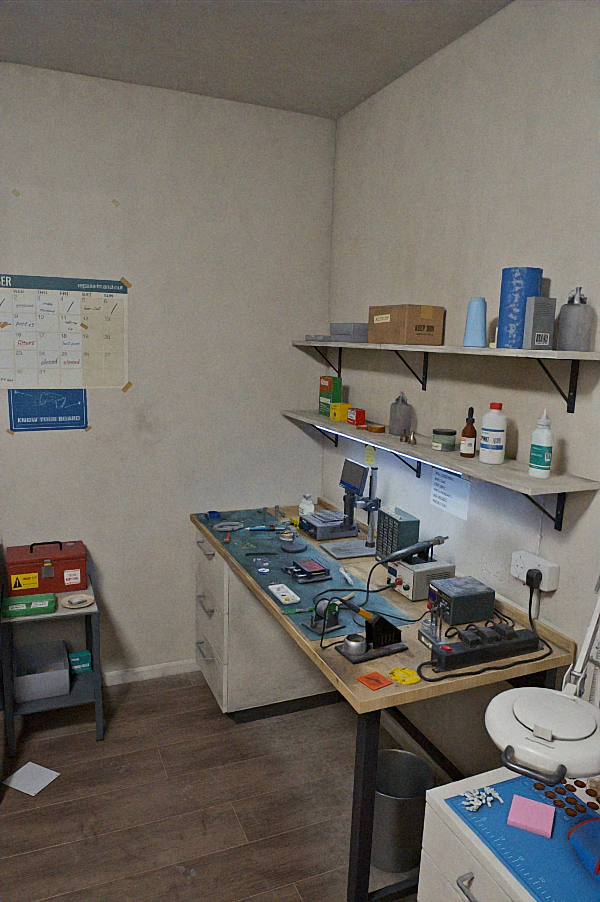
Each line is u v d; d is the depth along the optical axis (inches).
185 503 111.70
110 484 105.95
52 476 102.04
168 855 74.69
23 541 101.97
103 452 104.59
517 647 63.45
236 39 81.25
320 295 114.97
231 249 107.13
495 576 76.60
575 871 40.66
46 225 95.33
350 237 107.31
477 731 80.71
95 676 93.78
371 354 102.35
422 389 89.18
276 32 79.03
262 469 116.39
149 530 109.97
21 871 71.25
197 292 106.14
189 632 116.26
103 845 75.73
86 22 77.42
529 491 58.30
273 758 93.42
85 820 79.63
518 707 35.42
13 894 68.12
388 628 63.70
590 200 61.32
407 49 82.43
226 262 107.18
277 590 77.98
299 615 71.49
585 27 60.63
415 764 78.47
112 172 97.67
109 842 76.24
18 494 100.44
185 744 95.91
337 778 89.48
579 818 43.90
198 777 88.67
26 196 93.55
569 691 38.18
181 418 108.79
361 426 95.27
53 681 94.03
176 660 116.19
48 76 91.84
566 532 65.99
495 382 75.32
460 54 78.41
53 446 101.31
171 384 107.10
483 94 74.87
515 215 70.97
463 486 81.66
